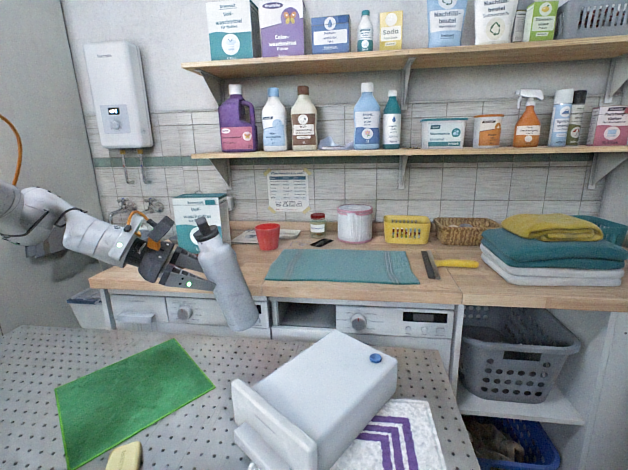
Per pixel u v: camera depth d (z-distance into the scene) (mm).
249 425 582
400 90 1412
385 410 652
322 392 594
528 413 1039
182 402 684
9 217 492
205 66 1246
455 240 1322
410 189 1505
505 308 1452
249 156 1309
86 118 1628
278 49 1269
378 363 669
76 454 576
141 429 622
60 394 716
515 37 1202
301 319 1131
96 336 933
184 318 1081
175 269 624
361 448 572
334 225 1577
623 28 1070
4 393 727
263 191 1600
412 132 1443
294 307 1214
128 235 568
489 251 1091
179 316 1082
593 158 1369
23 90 1343
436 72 1376
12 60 1301
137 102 1480
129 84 1445
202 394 705
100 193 1722
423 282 994
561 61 1308
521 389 1055
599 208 1419
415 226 1331
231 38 1278
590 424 999
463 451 569
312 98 1468
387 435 597
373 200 1540
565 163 1392
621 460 1015
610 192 1360
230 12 1255
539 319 1204
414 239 1350
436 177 1477
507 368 1030
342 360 680
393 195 1522
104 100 1476
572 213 1438
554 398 1098
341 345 731
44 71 1429
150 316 1096
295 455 491
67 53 1537
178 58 1501
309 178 1554
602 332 937
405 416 637
